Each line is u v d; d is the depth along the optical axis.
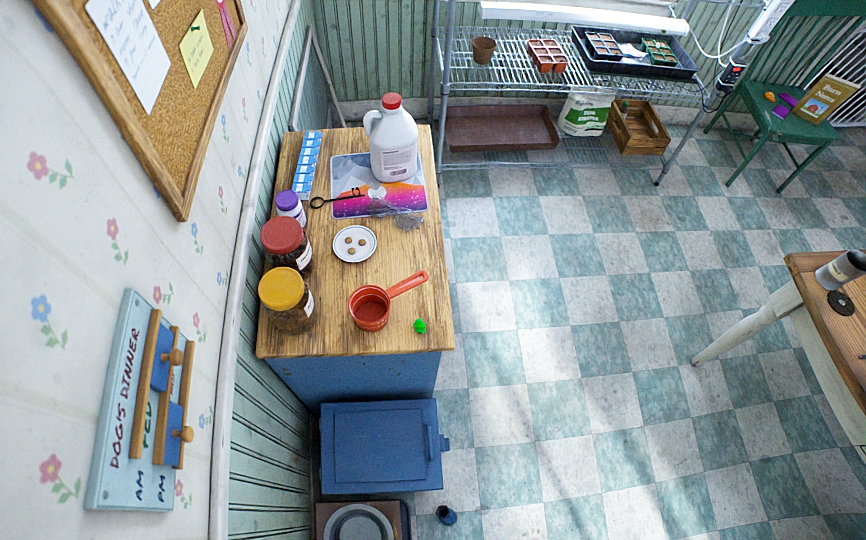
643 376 1.711
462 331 1.804
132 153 0.493
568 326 1.820
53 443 0.329
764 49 1.898
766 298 1.896
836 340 0.990
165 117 0.562
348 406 1.241
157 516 0.480
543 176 2.223
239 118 0.911
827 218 2.168
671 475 1.508
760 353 1.754
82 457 0.364
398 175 1.120
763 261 2.004
